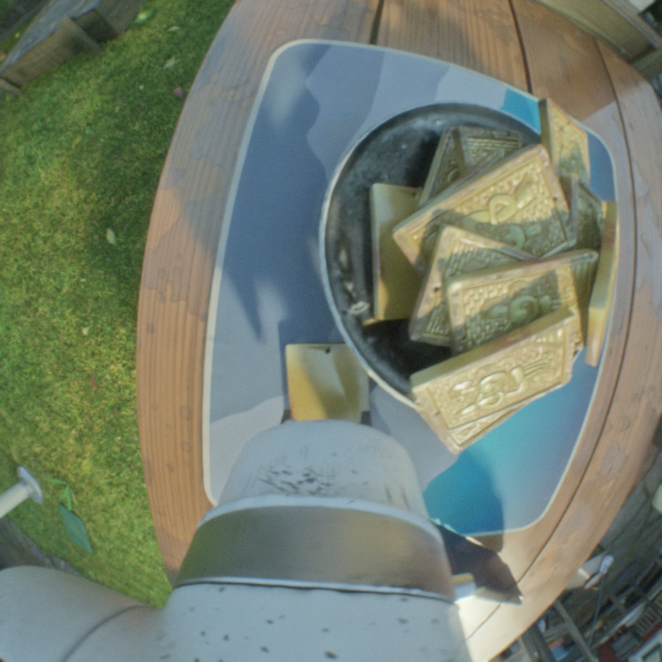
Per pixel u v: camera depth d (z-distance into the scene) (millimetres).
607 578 1251
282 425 111
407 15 138
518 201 88
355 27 141
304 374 161
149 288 165
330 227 136
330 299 132
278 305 164
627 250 160
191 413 175
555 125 89
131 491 1043
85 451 1033
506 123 126
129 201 897
